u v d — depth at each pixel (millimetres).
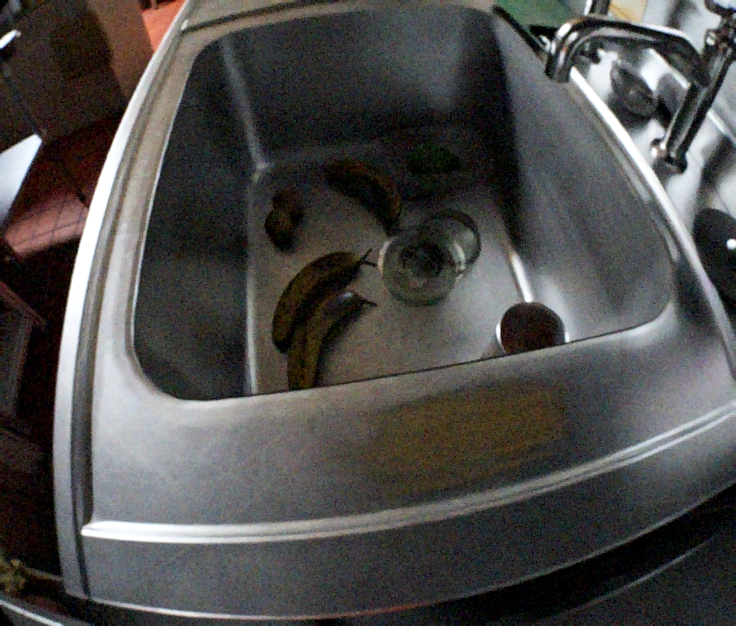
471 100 678
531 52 464
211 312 492
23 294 1340
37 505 735
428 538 214
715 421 232
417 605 196
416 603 196
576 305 500
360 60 601
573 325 514
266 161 744
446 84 663
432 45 590
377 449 249
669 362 266
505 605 440
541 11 472
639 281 361
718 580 199
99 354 279
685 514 372
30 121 1096
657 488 215
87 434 249
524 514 217
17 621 180
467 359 581
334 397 266
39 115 1644
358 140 747
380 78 638
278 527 226
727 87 284
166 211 386
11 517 625
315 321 552
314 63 592
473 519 218
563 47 238
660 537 419
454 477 240
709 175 338
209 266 507
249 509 232
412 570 205
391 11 527
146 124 405
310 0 526
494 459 243
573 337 518
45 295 1333
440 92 677
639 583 213
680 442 228
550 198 522
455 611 441
